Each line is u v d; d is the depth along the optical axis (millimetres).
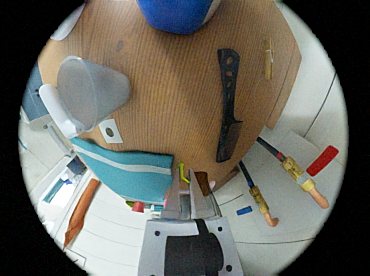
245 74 74
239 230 133
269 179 121
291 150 80
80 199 271
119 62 53
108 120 93
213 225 51
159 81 79
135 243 277
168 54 61
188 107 103
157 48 54
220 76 79
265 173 139
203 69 74
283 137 112
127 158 138
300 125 66
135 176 187
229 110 102
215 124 121
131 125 107
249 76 75
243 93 92
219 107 105
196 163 173
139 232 388
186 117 111
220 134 129
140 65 63
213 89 90
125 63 57
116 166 157
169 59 65
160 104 96
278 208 65
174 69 73
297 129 74
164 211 70
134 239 308
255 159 200
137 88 79
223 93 88
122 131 111
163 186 226
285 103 97
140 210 386
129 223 427
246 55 57
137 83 76
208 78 81
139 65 63
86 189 385
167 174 179
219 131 130
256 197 116
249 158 227
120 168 163
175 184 118
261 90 86
